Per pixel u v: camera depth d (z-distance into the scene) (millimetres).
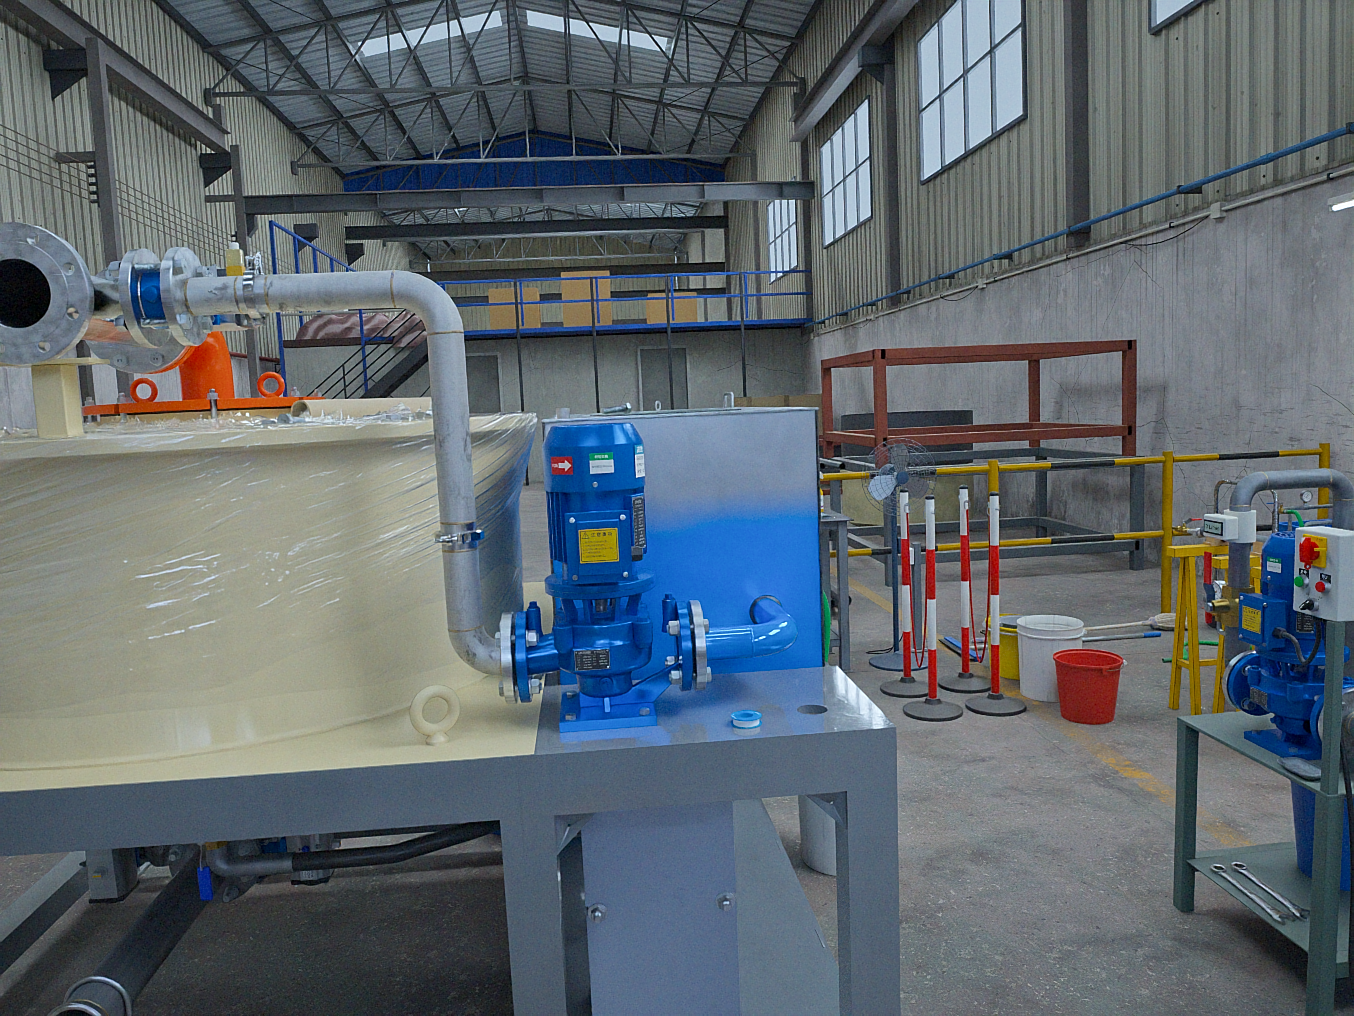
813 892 2828
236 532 1628
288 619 1681
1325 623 2079
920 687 4654
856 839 1631
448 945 2626
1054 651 4403
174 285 1543
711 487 1969
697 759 1589
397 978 2478
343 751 1615
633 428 1680
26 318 1569
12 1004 2411
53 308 1470
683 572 1982
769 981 2088
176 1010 2369
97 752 1591
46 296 1640
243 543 1634
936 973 2398
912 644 5580
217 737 1639
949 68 11486
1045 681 4438
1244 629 2315
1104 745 3870
